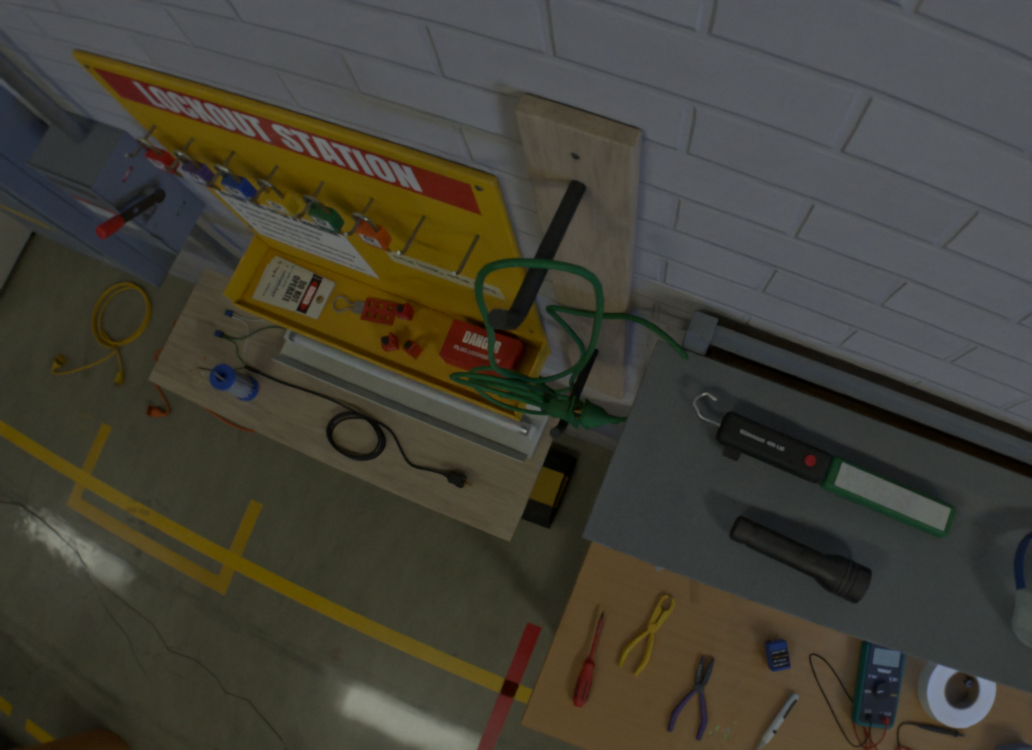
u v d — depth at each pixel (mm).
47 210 1265
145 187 1133
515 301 591
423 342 1342
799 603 805
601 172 598
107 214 1165
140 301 2561
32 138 1165
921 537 826
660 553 820
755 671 1410
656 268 806
